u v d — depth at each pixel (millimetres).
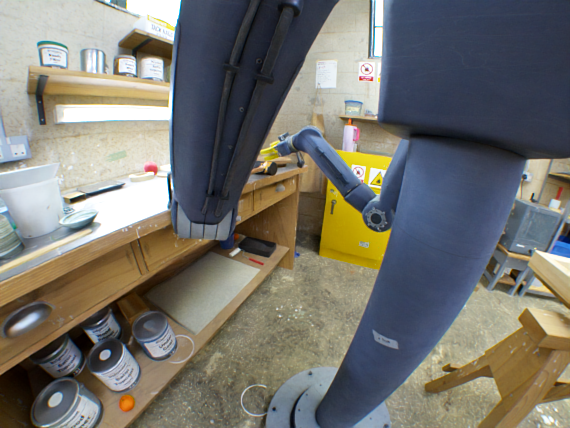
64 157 522
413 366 252
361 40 1395
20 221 216
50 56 273
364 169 1449
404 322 228
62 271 218
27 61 297
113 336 612
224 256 1409
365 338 298
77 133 547
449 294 186
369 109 1632
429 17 79
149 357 607
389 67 123
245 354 916
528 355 265
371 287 1479
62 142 499
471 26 68
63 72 311
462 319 1080
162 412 553
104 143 675
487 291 1313
